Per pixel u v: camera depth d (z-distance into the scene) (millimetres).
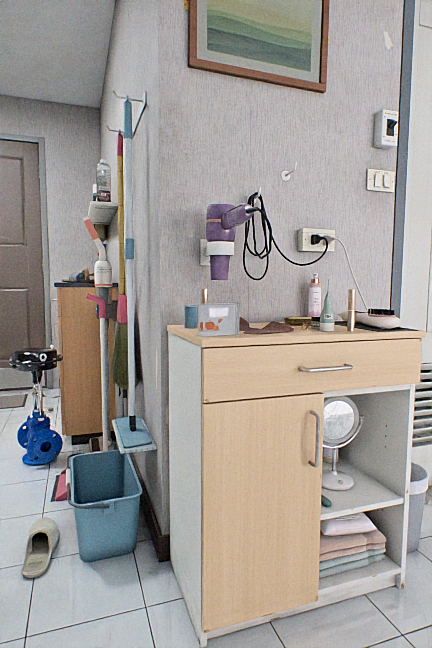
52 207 3396
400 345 1085
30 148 3305
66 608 1121
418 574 1259
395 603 1143
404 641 1021
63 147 3381
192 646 1004
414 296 1676
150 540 1423
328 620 1084
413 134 1594
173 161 1216
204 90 1226
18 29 2390
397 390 1179
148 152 1358
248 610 1008
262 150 1303
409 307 1673
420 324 1700
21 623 1071
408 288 1662
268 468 989
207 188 1257
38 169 3338
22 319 3404
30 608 1121
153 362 1381
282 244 1357
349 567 1167
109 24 2341
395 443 1193
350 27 1363
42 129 3318
